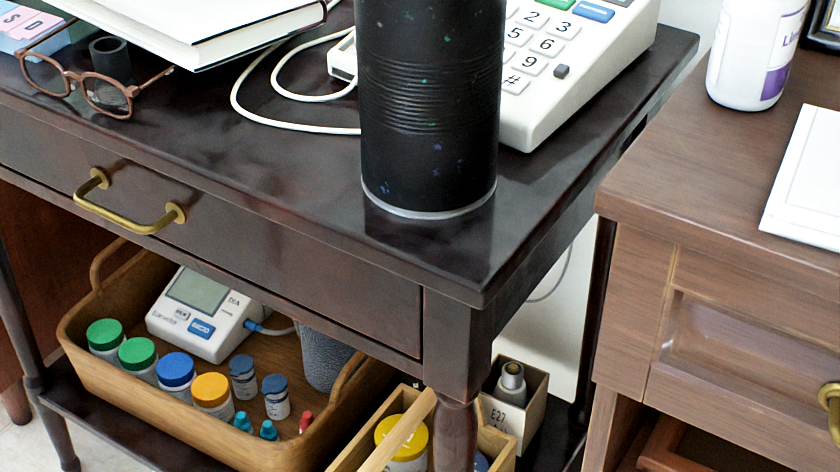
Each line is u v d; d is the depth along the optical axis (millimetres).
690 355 653
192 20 802
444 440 801
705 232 567
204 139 770
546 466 1179
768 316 591
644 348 663
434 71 617
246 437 1087
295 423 1221
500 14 621
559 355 1297
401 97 634
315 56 868
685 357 658
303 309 808
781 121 646
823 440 622
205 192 790
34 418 1476
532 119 737
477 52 619
